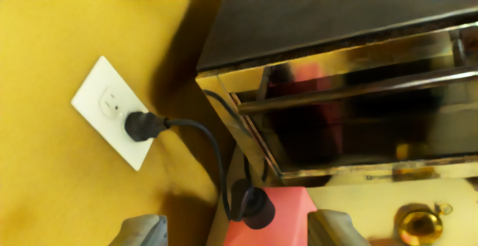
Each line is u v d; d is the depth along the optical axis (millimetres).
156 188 522
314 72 402
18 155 364
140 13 529
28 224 365
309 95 370
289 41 411
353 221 532
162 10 571
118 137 466
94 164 439
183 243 559
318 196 578
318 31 402
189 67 614
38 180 379
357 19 390
